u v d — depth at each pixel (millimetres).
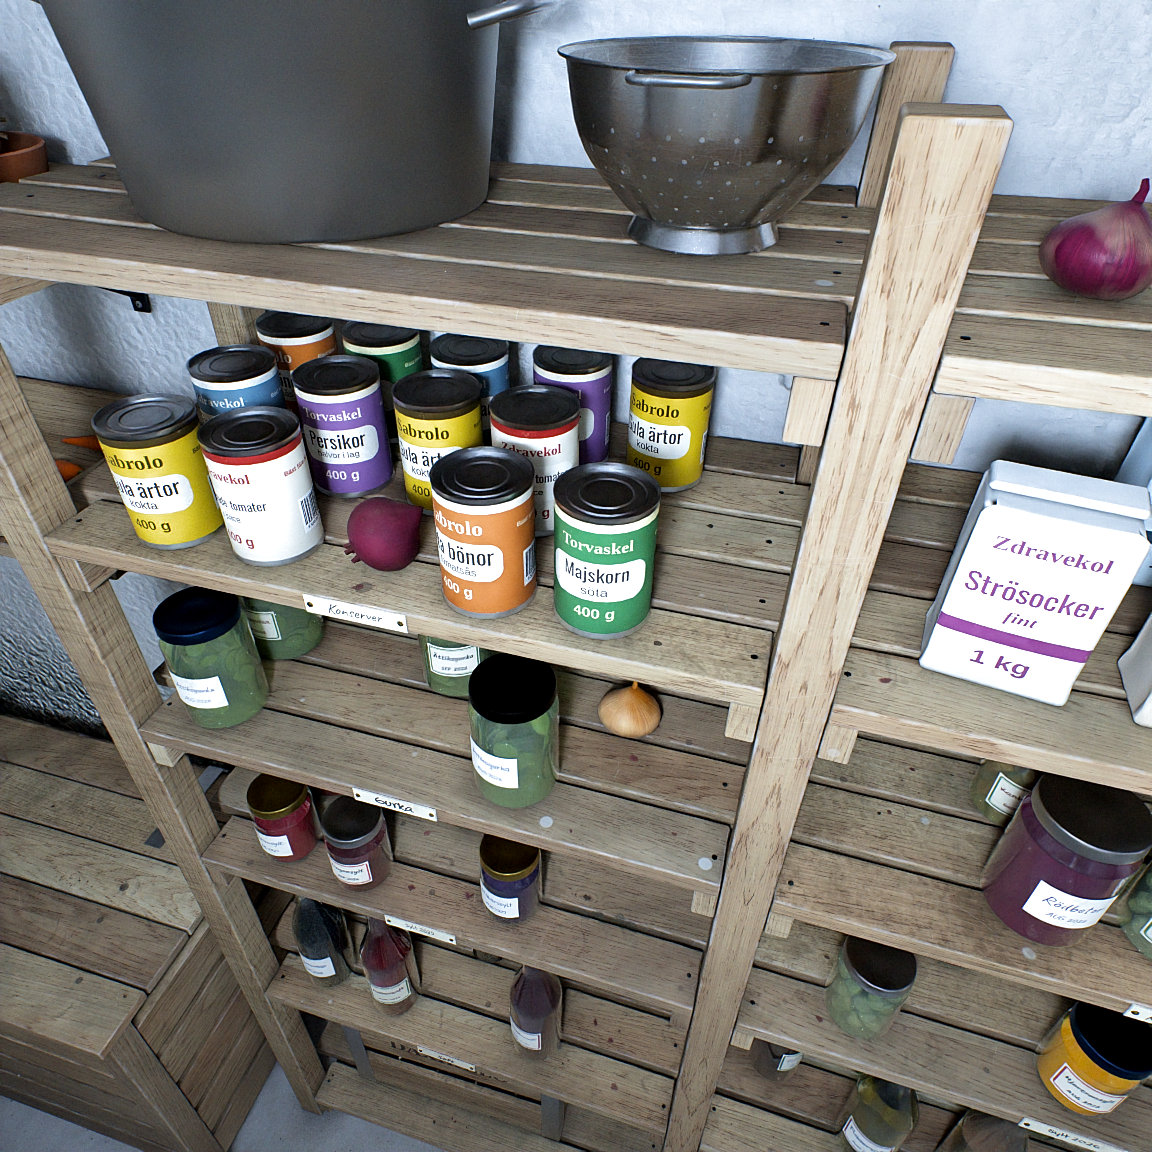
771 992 871
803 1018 851
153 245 524
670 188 476
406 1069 1412
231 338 909
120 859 1261
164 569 671
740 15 649
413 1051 1348
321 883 968
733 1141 1071
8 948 1151
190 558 671
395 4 463
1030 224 579
